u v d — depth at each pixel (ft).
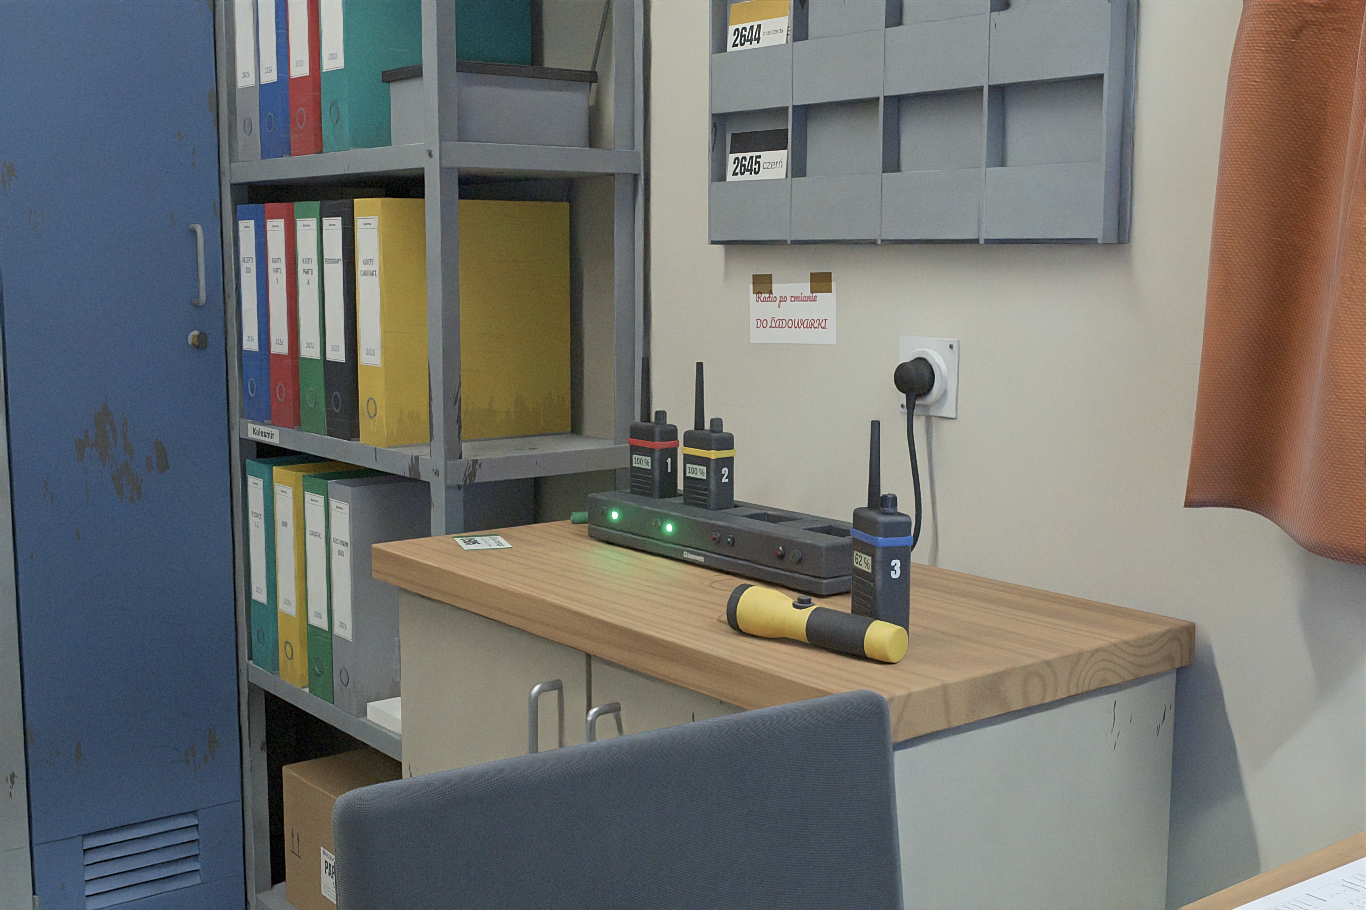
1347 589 4.393
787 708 3.514
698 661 4.412
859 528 4.437
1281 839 4.618
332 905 7.719
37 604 7.437
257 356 7.653
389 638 7.155
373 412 6.741
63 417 7.417
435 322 6.221
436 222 6.151
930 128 5.444
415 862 2.979
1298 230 4.184
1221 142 4.240
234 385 7.865
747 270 6.295
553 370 7.145
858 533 4.441
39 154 7.225
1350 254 3.827
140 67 7.459
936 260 5.498
